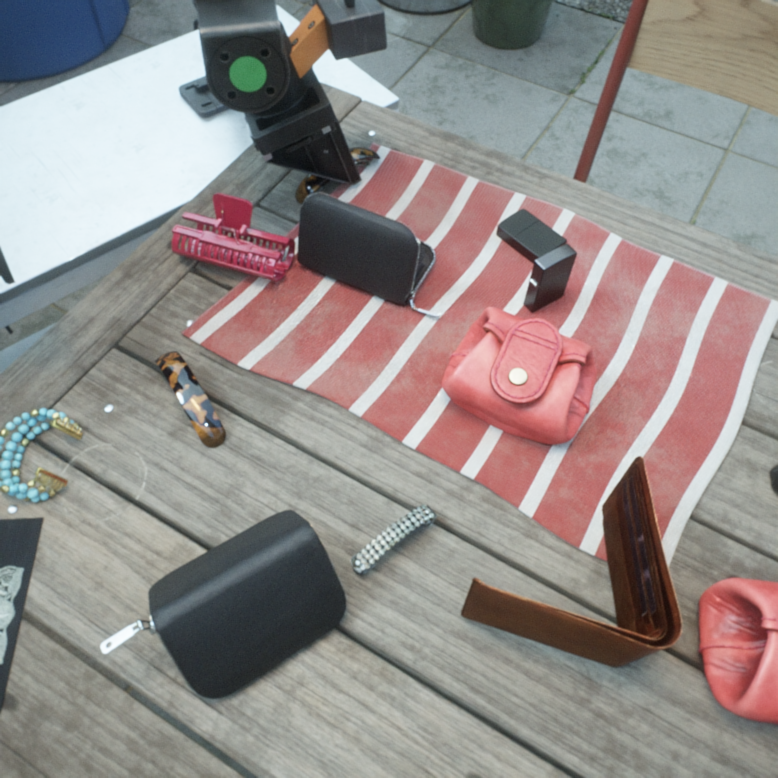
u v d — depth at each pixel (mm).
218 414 560
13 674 452
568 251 581
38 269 826
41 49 1943
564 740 436
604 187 1804
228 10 496
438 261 649
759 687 412
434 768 427
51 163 927
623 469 536
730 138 1918
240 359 585
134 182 909
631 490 451
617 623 470
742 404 568
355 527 510
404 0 2230
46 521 509
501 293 630
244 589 428
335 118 606
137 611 475
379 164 720
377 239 581
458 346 580
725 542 508
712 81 905
